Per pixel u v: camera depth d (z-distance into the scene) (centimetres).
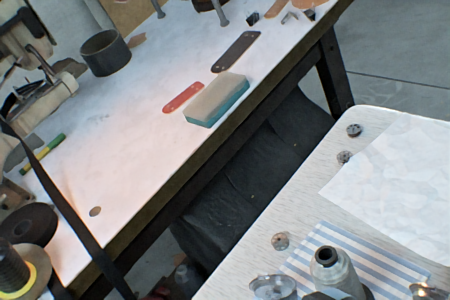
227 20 136.1
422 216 74.9
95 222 99.9
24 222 104.6
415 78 212.0
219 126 107.5
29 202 110.4
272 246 80.9
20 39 106.5
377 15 253.0
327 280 62.1
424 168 80.8
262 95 114.4
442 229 72.4
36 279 92.0
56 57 268.6
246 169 132.1
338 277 61.8
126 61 140.5
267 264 78.9
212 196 128.0
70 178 113.0
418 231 73.5
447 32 225.1
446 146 82.3
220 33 134.2
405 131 87.7
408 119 89.3
